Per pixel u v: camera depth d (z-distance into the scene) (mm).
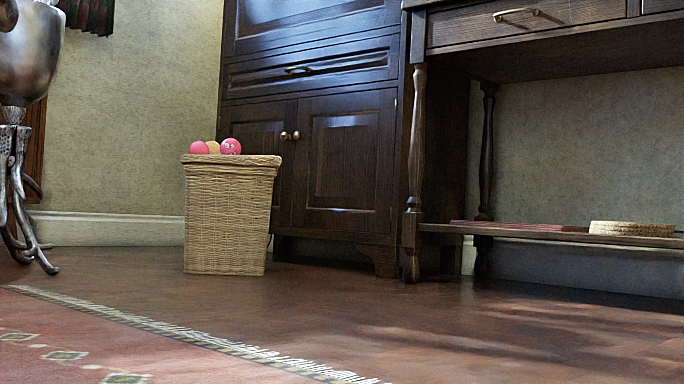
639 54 1653
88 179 2591
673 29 1434
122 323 946
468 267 2168
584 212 1937
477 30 1680
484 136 2094
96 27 2536
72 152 2540
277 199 2247
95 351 761
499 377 761
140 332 887
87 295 1241
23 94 1578
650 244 1368
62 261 1891
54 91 2483
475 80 2216
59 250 2289
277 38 2293
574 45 1603
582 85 1967
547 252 1989
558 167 2000
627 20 1429
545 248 1999
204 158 1718
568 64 1794
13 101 1585
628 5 1429
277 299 1327
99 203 2628
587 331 1130
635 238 1389
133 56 2735
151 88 2802
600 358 903
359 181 1997
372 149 1976
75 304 1119
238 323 1026
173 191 2893
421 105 1793
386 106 1944
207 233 1741
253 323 1033
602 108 1922
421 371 770
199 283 1530
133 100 2738
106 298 1215
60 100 2501
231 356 772
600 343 1020
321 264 2289
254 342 886
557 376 781
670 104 1798
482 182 2083
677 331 1185
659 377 805
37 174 1968
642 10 1409
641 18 1409
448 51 1736
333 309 1230
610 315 1354
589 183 1933
